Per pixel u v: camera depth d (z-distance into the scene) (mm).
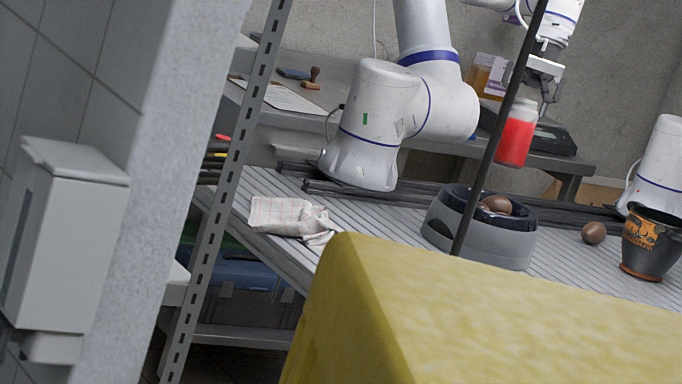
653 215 4208
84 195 1962
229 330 5031
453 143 4200
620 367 1915
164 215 2056
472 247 3824
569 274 3984
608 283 4008
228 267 5002
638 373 1913
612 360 1930
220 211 2868
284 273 3514
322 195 4018
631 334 2047
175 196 2051
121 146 2022
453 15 5590
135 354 2123
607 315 2094
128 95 2017
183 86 1992
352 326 1922
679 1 5997
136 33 2012
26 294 1984
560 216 4412
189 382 5101
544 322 1992
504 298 2037
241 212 3680
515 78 2967
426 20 4163
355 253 2046
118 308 2083
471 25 5640
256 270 5053
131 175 2011
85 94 2120
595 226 4304
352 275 1993
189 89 1997
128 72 2022
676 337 2089
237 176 2853
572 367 1866
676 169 4522
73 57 2160
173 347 2944
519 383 1767
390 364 1747
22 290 1987
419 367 1726
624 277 4116
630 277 4124
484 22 5658
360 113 4023
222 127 4832
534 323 1977
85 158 2004
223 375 5236
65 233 1972
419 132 4097
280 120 4708
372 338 1829
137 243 2055
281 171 4098
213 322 5024
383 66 4026
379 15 5461
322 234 3595
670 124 4511
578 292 2153
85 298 2022
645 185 4568
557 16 3790
